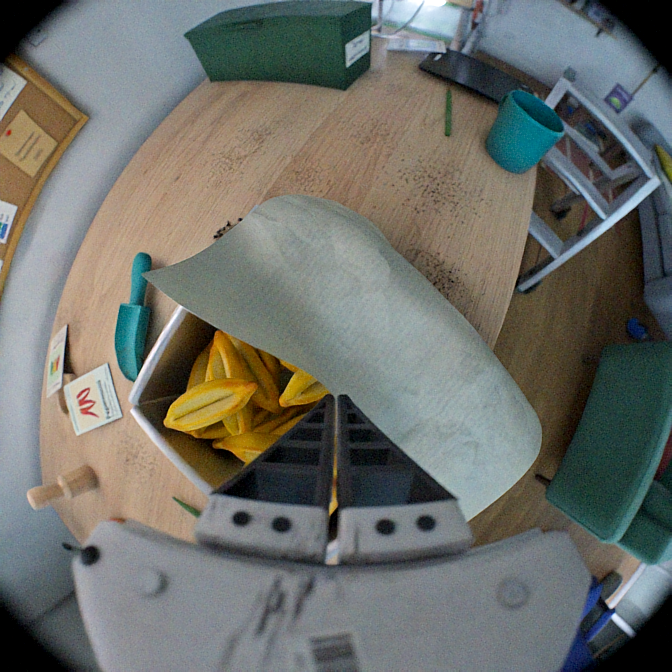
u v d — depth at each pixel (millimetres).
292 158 259
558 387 886
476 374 132
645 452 323
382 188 246
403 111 254
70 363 270
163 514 239
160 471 244
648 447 319
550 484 708
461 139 244
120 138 254
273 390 180
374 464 76
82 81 113
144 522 241
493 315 227
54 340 273
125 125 245
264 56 222
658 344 403
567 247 614
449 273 234
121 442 251
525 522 836
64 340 262
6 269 156
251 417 165
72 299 279
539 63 829
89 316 271
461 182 240
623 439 446
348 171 251
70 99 119
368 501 65
